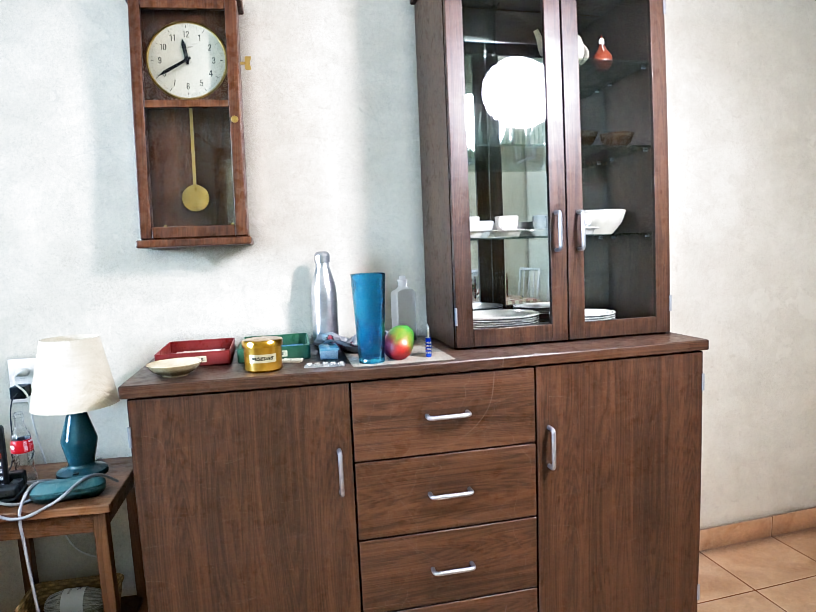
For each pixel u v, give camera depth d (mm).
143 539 1269
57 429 1631
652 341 1537
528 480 1455
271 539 1330
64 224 1599
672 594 1574
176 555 1287
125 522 1688
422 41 1679
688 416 1542
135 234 1641
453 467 1411
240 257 1707
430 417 1360
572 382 1462
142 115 1507
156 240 1529
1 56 1533
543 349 1488
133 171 1628
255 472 1312
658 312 1647
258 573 1329
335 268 1768
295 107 1710
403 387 1371
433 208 1668
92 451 1496
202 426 1280
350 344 1489
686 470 1553
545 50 1523
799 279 2132
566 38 1533
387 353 1410
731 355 2089
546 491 1468
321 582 1362
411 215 1805
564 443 1469
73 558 1663
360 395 1350
